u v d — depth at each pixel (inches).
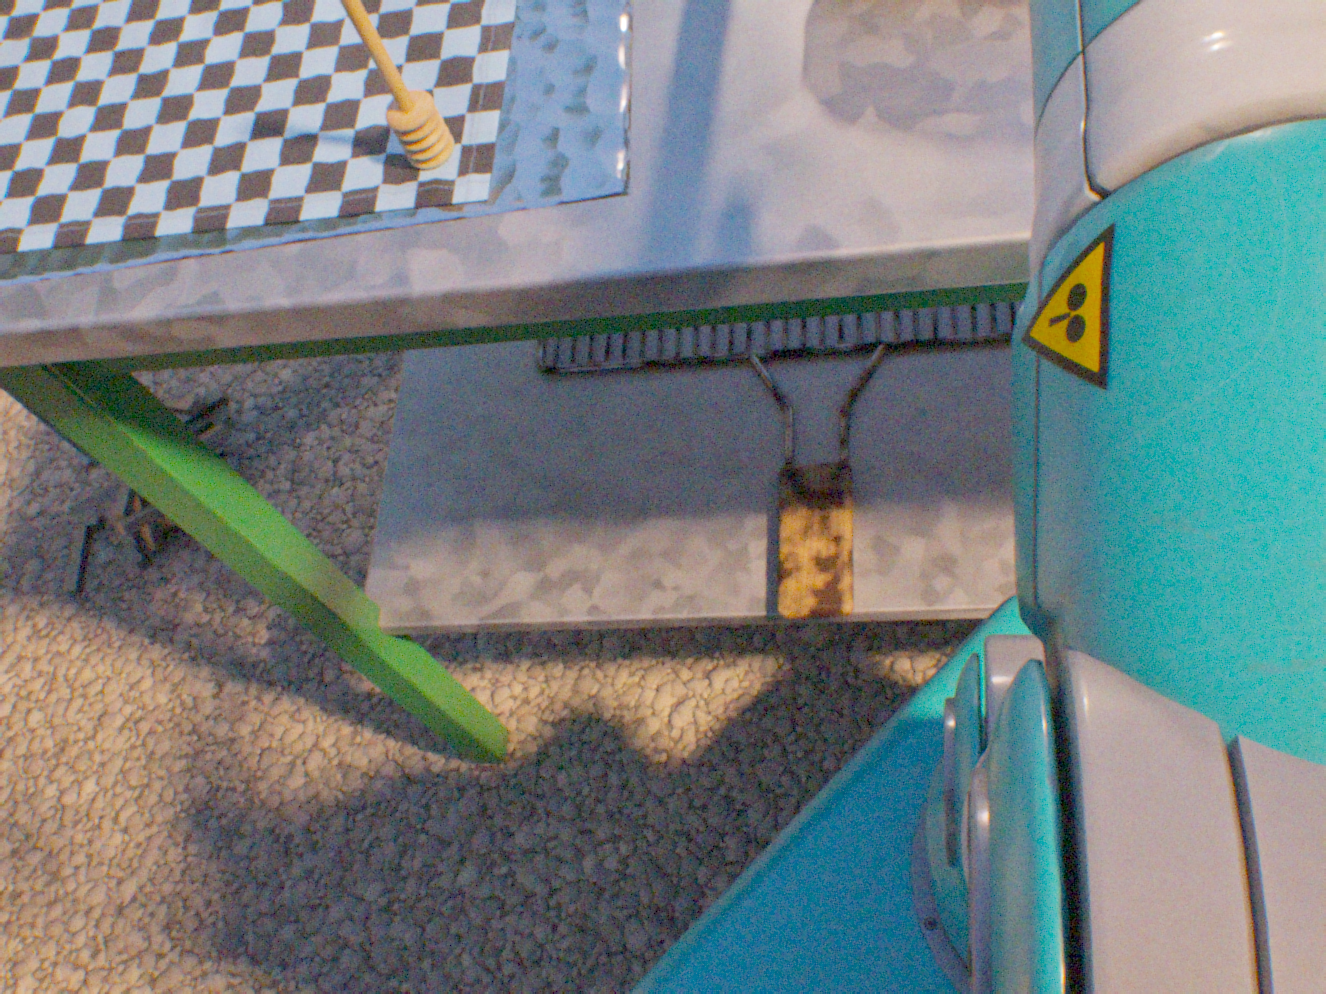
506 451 39.33
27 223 22.60
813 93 20.00
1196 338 6.06
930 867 20.48
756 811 44.72
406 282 20.12
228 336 21.36
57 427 26.39
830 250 18.63
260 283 20.80
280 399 57.58
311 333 21.14
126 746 51.43
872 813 24.43
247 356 24.26
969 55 19.64
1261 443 5.80
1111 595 6.17
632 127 20.52
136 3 24.70
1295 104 6.43
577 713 47.80
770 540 36.05
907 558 34.90
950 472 35.75
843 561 34.59
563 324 22.72
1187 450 5.99
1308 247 5.89
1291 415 5.76
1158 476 6.07
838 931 23.62
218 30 23.80
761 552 35.94
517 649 49.51
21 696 53.60
